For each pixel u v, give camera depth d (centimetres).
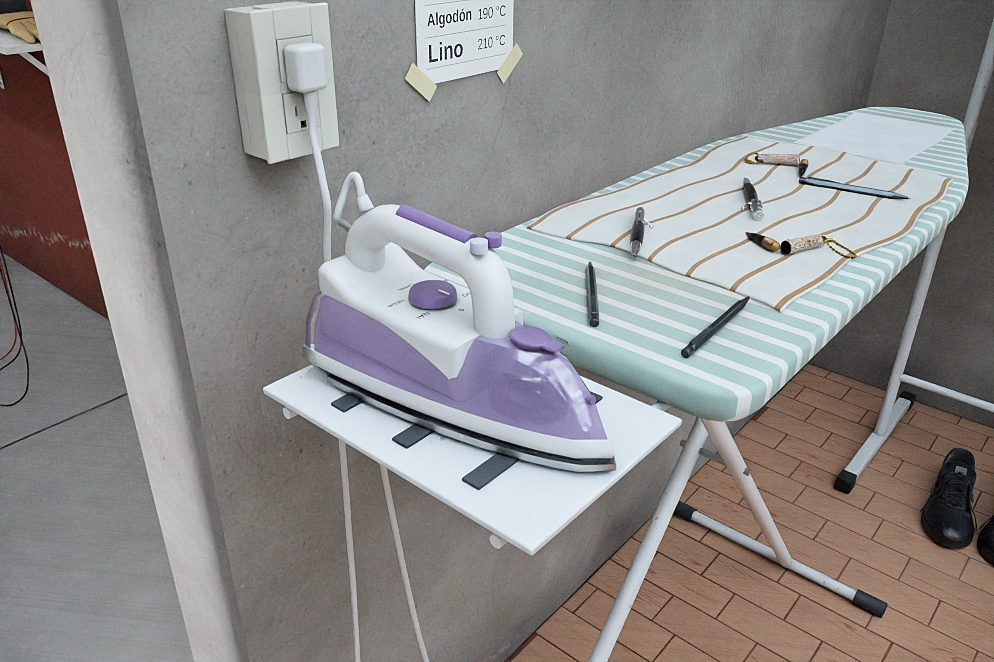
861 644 146.8
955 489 174.2
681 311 73.4
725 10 127.6
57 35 65.9
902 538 170.9
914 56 187.9
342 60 74.6
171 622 149.5
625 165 119.5
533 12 92.8
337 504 94.3
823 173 109.2
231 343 75.2
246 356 77.0
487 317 57.2
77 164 72.6
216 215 69.7
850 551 167.4
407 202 87.0
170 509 90.0
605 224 91.7
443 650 125.0
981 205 190.1
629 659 143.3
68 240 249.9
